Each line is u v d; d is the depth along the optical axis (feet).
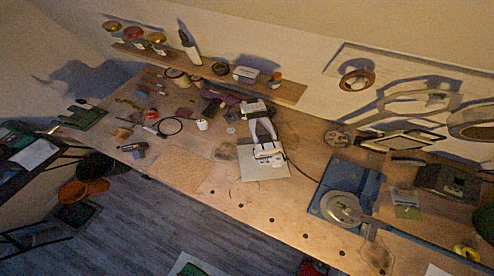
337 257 1.340
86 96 3.242
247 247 3.523
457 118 0.902
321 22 0.694
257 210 1.516
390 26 0.548
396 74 0.909
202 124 1.881
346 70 1.023
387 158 1.687
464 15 0.378
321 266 3.056
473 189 1.356
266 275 3.304
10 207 3.206
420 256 1.324
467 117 0.854
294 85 1.414
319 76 1.239
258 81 1.449
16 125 2.410
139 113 2.052
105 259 3.520
